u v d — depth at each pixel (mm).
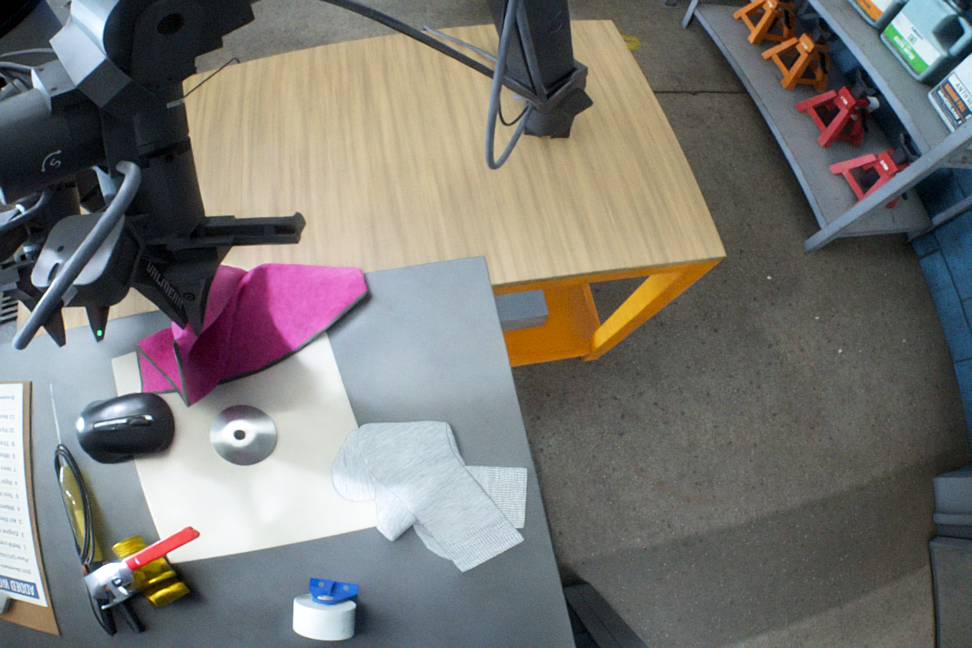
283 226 306
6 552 397
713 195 1505
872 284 1458
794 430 1342
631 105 673
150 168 245
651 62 1635
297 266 491
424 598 420
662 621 1210
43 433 438
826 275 1457
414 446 436
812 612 1211
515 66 499
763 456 1323
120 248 223
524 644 411
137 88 193
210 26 196
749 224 1486
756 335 1403
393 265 606
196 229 294
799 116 1442
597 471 1306
